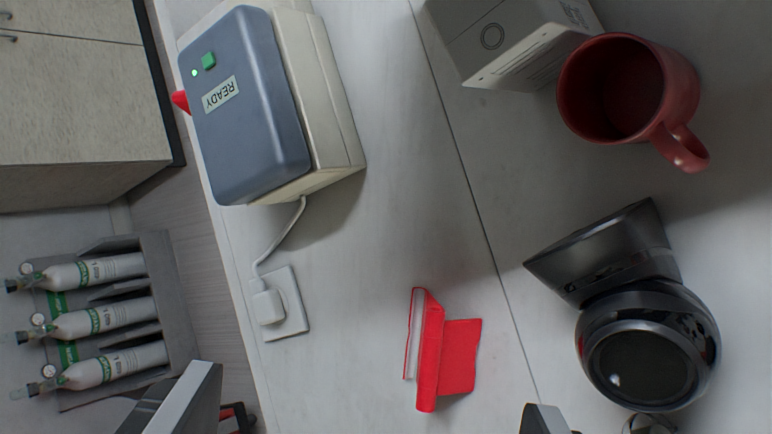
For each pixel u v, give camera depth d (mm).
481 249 663
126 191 2817
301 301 829
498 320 657
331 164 701
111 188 2704
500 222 648
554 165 608
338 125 735
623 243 484
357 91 752
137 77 2575
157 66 2754
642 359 487
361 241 763
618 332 486
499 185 646
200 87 726
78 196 2676
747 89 505
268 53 685
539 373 632
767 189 502
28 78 2245
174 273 2775
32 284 2417
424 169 701
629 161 565
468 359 668
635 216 487
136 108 2526
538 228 623
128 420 131
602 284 505
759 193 505
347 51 757
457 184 676
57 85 2315
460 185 674
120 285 2582
